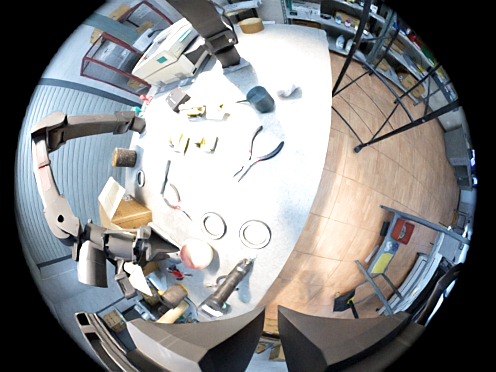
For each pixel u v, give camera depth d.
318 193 0.971
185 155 0.307
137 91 0.881
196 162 0.297
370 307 0.633
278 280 1.111
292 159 0.235
